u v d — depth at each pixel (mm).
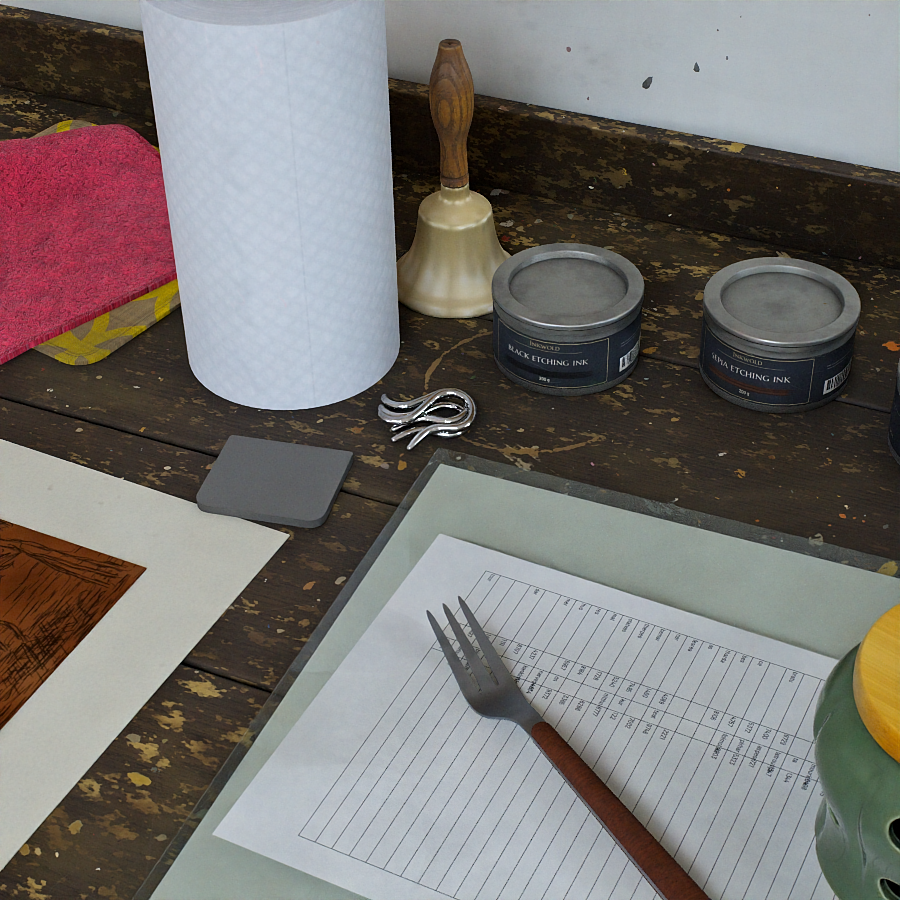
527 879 708
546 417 967
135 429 966
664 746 762
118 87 1245
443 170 1021
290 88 856
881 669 655
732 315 961
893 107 1054
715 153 1079
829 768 660
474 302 1043
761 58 1070
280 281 923
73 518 906
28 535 894
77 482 929
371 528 896
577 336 955
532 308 970
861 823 650
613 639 814
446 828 729
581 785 727
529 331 961
